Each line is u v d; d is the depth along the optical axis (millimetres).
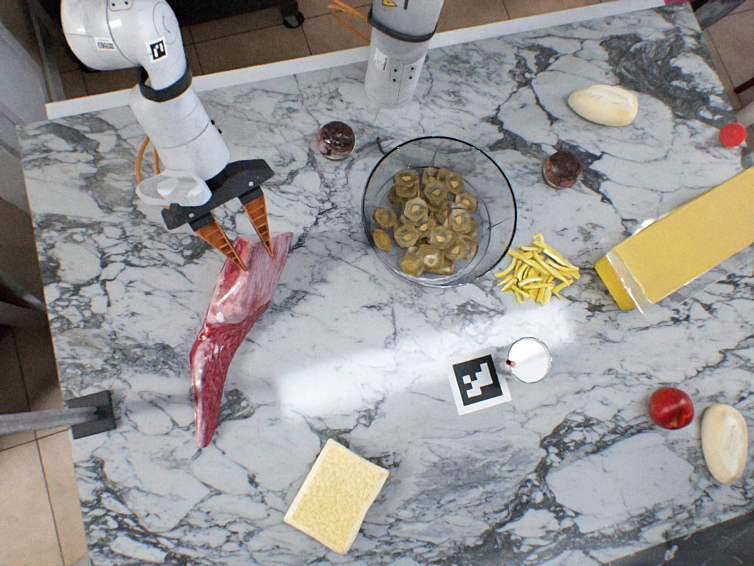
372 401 899
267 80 989
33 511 1576
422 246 935
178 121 597
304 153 969
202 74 1888
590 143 1033
